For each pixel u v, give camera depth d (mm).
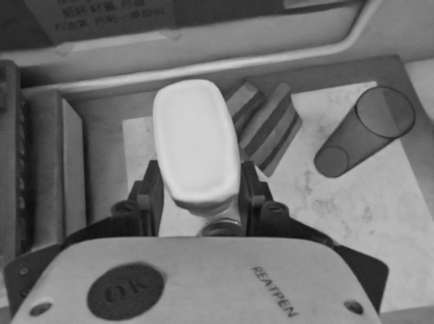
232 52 462
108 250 102
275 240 110
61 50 394
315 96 504
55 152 362
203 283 88
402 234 430
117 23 371
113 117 491
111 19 363
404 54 548
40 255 120
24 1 323
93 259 98
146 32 392
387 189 451
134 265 95
